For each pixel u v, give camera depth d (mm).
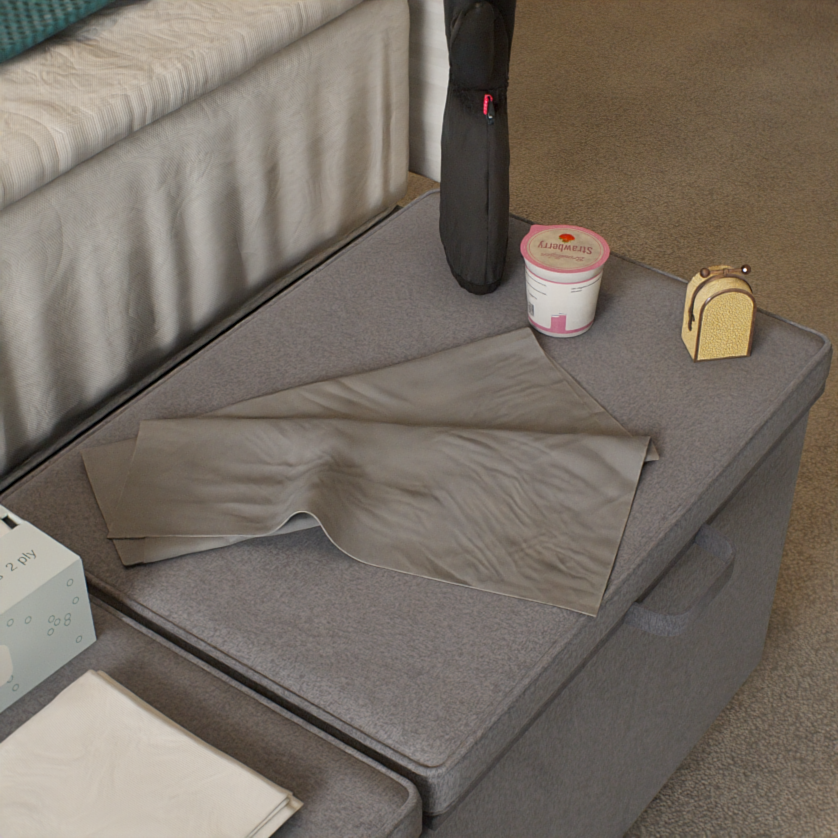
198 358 1290
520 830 1156
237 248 1466
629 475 1166
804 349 1297
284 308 1338
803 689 1619
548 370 1270
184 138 1349
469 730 996
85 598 1022
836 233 2282
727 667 1448
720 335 1268
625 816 1365
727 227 2291
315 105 1481
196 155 1371
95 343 1356
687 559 1231
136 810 922
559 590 1084
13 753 947
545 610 1072
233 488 1155
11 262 1235
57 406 1344
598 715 1198
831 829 1481
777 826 1485
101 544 1120
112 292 1351
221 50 1320
